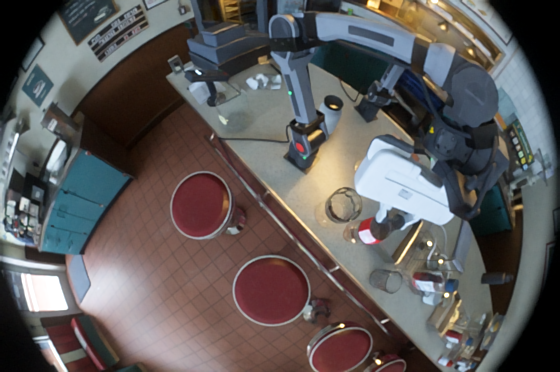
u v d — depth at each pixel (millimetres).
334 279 1035
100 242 1277
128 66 892
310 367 941
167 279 1216
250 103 631
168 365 859
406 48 90
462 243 421
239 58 627
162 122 1771
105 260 1213
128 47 723
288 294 636
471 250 406
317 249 1314
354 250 457
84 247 1209
